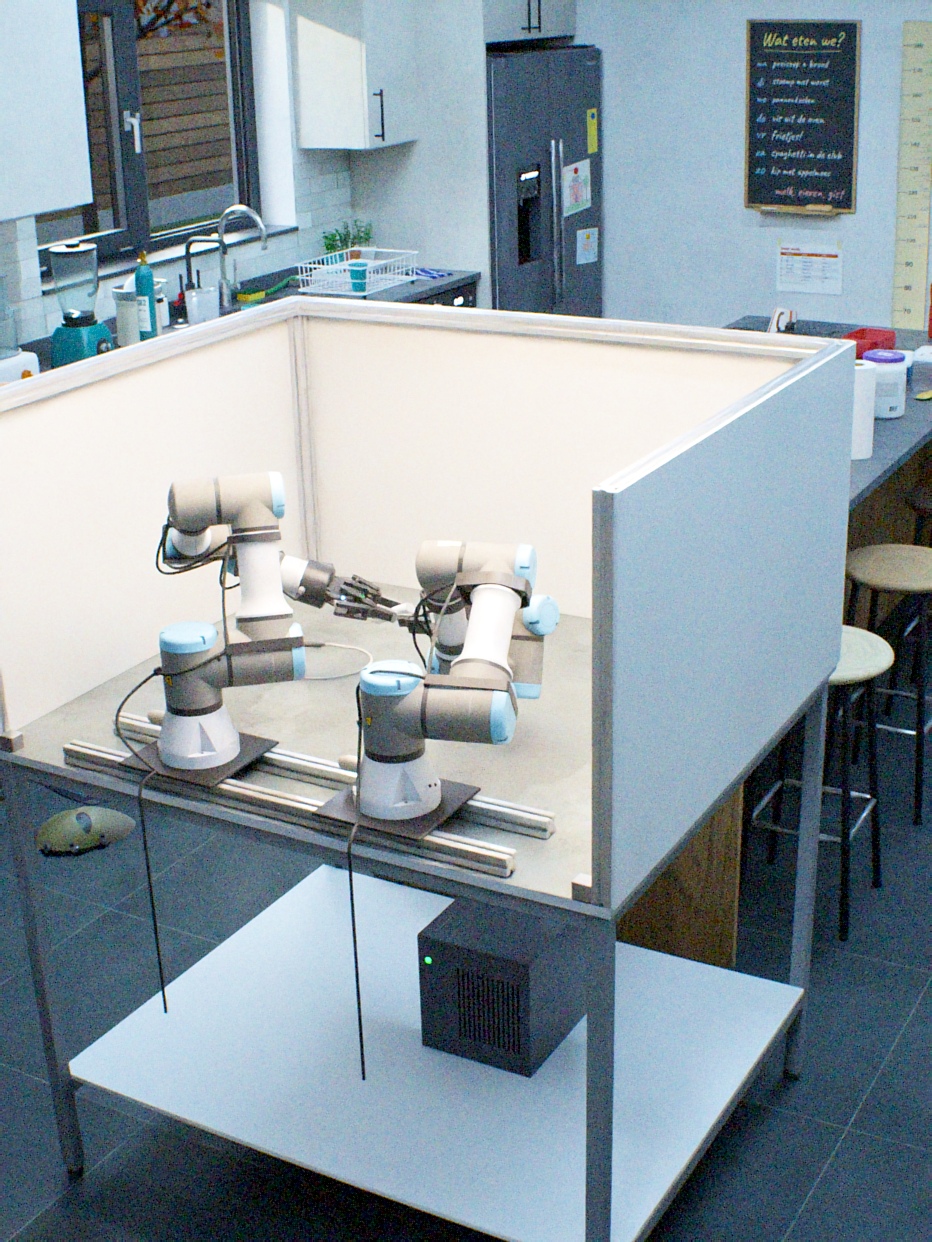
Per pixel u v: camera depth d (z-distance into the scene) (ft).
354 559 11.467
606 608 6.894
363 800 8.021
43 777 9.055
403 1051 10.166
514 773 8.673
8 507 9.021
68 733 9.292
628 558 6.887
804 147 23.118
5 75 15.878
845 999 11.793
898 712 16.297
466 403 10.615
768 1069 11.070
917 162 22.396
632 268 25.083
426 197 22.767
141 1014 10.600
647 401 9.984
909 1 21.749
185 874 13.790
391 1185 9.004
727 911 12.078
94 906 13.337
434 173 22.582
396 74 21.788
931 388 15.923
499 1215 8.749
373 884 12.073
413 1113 9.593
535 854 7.873
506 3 22.331
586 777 8.604
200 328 10.103
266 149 22.192
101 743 9.158
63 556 9.468
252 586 8.526
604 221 25.053
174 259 20.233
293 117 21.922
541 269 23.457
